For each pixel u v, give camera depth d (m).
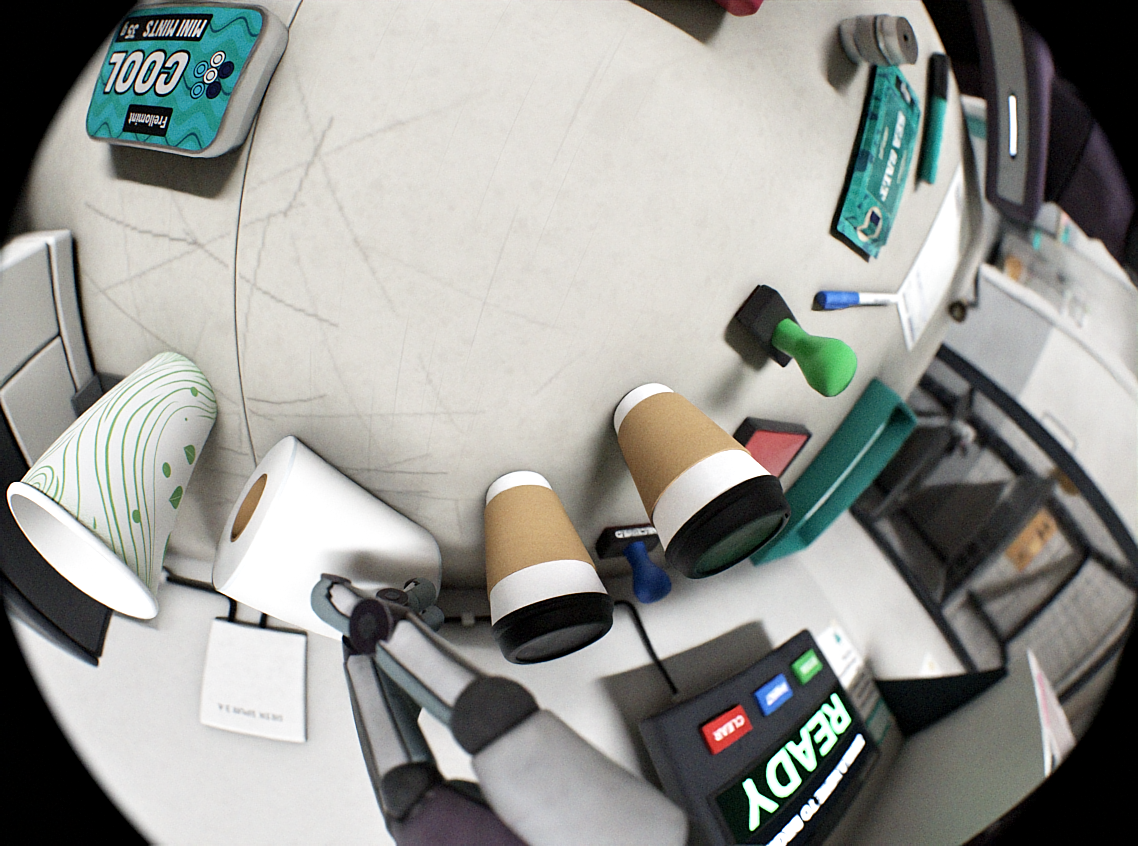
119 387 0.061
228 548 0.102
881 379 0.328
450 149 0.103
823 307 0.208
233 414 0.129
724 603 0.398
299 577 0.106
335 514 0.128
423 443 0.183
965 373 0.593
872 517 0.846
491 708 0.055
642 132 0.118
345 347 0.136
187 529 0.152
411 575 0.157
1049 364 0.551
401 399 0.163
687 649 0.322
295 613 0.107
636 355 0.192
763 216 0.158
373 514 0.153
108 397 0.054
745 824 0.116
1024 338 0.672
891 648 0.429
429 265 0.129
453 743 0.175
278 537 0.100
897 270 0.220
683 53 0.095
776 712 0.210
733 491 0.128
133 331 0.077
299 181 0.087
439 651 0.072
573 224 0.138
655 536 0.303
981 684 0.163
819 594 0.478
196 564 0.166
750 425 0.258
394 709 0.062
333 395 0.147
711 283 0.177
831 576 0.575
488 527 0.190
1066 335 0.447
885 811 0.113
